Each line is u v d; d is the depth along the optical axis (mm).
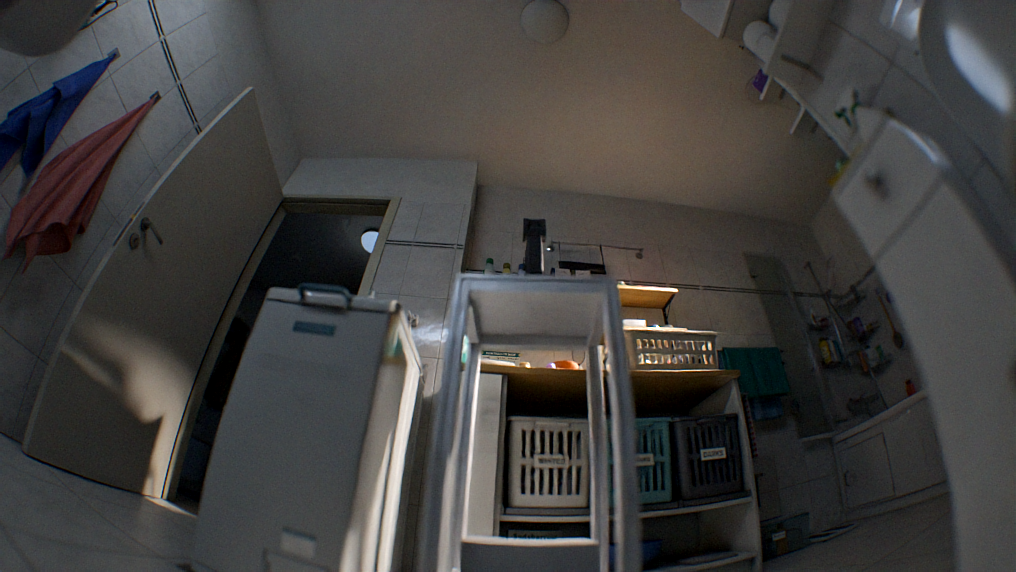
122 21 733
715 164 2444
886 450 1156
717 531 1226
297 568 529
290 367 808
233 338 3623
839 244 2381
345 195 2290
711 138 2277
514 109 2252
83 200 752
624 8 1673
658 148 2399
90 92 706
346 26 1787
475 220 2532
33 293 571
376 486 794
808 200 2578
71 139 675
